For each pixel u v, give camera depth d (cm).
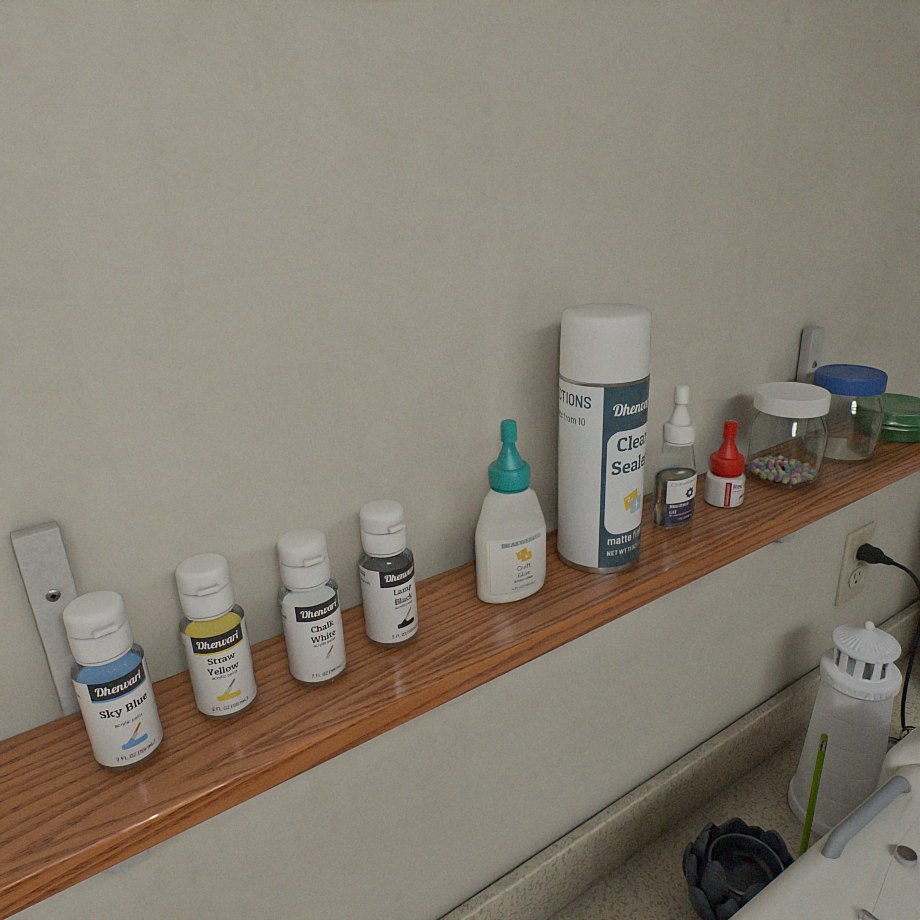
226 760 39.9
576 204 56.7
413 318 51.4
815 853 54.8
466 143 49.8
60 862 34.6
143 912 53.0
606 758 81.7
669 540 60.8
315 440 49.9
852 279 81.8
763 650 95.3
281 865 59.2
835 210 76.2
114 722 38.2
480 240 52.7
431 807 67.5
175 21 38.2
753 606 90.5
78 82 36.7
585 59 53.3
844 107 72.0
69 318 39.4
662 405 69.5
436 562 59.2
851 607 106.8
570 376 52.0
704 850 78.4
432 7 45.8
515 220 53.9
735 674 92.9
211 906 56.4
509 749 71.5
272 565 50.8
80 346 40.1
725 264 68.7
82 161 37.7
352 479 52.4
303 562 42.1
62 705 43.9
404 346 51.7
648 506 66.9
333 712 43.1
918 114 79.7
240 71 40.7
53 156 37.0
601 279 60.4
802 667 103.3
